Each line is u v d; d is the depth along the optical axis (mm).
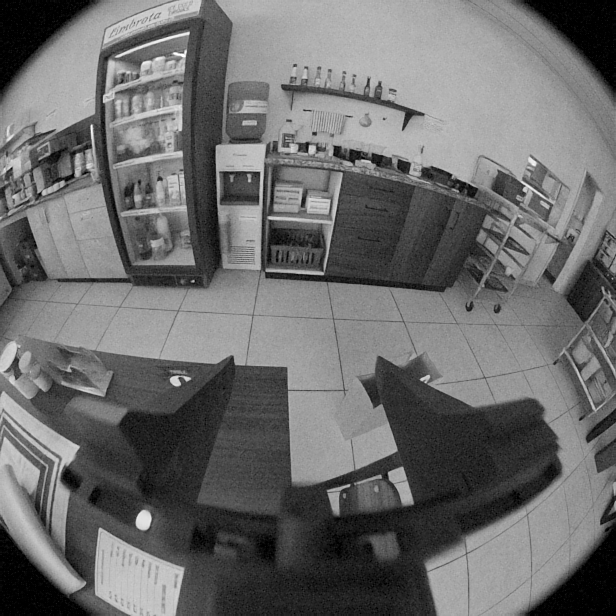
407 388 88
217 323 1447
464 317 1781
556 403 1139
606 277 1637
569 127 896
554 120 940
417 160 1363
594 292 1887
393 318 1666
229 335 1392
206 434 87
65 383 290
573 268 2278
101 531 139
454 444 57
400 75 1091
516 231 1972
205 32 541
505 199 1266
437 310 1799
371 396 1081
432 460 67
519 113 1064
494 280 1851
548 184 1709
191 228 1276
